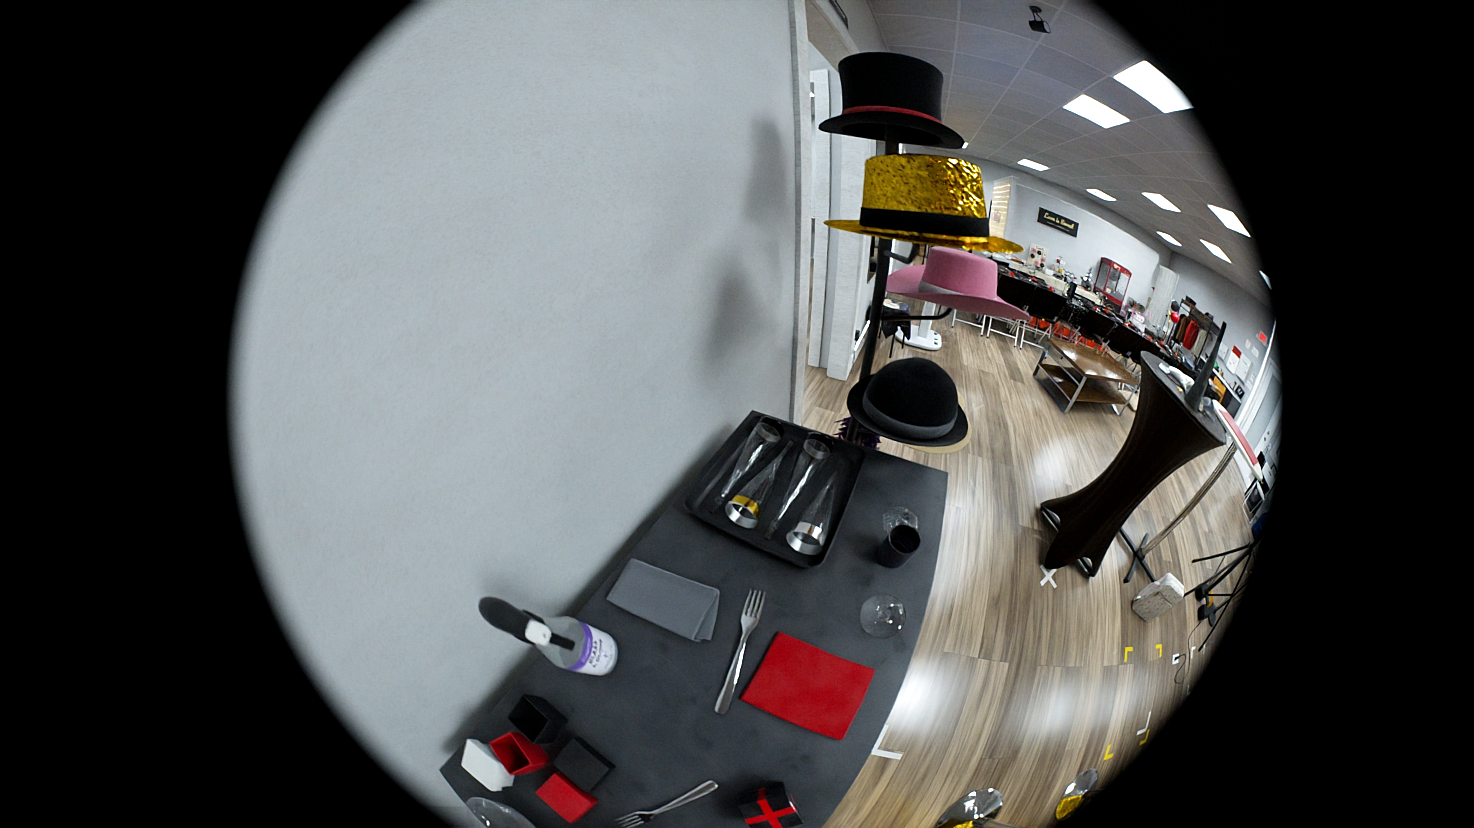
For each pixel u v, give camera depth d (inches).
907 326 93.84
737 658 12.05
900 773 16.10
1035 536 42.67
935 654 31.02
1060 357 101.65
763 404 37.63
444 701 5.16
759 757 7.63
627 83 9.10
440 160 4.50
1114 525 26.05
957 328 120.42
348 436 4.06
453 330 7.77
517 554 12.13
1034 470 55.96
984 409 75.74
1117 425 62.16
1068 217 111.61
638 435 19.47
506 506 11.40
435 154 4.18
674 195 15.53
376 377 5.09
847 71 12.53
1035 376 88.35
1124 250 90.25
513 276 9.44
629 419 18.34
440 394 7.79
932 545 16.51
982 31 22.10
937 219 11.32
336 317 3.04
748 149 19.54
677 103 12.25
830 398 82.75
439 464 8.03
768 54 15.71
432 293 6.53
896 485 20.70
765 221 25.49
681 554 17.33
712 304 22.65
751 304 27.95
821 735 8.44
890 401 20.30
